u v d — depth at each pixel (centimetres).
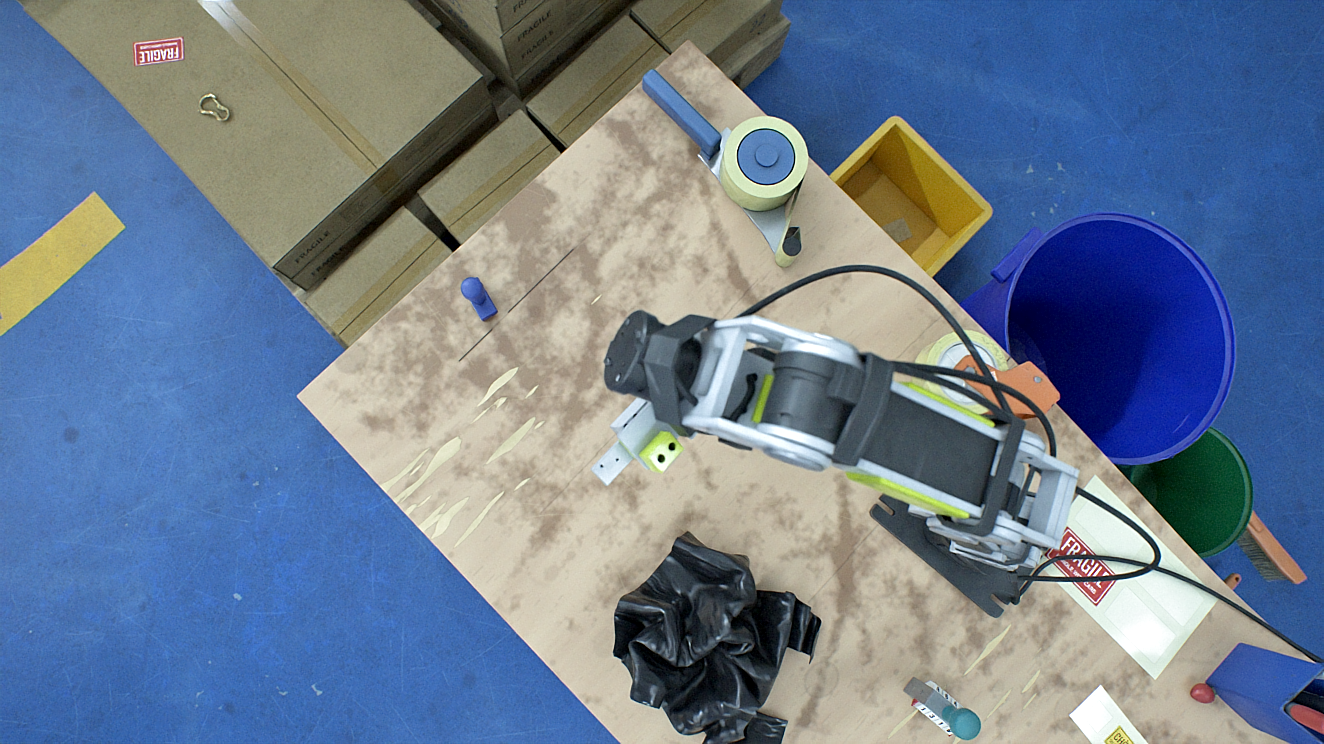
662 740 95.7
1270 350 183.2
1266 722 94.0
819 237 104.3
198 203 178.3
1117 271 143.5
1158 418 136.8
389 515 171.3
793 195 104.9
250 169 147.7
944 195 171.0
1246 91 191.4
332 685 166.4
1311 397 182.1
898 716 97.0
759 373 57.0
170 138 147.9
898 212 182.2
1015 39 190.8
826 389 49.4
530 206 103.5
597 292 102.4
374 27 152.1
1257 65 192.3
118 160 179.0
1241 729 98.2
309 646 167.2
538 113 157.5
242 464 171.5
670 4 161.5
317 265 157.4
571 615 97.2
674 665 90.9
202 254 176.9
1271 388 182.0
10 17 182.2
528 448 99.5
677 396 53.1
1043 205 185.5
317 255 154.8
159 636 166.2
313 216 146.9
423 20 152.6
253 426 172.6
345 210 150.1
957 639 98.4
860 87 187.5
